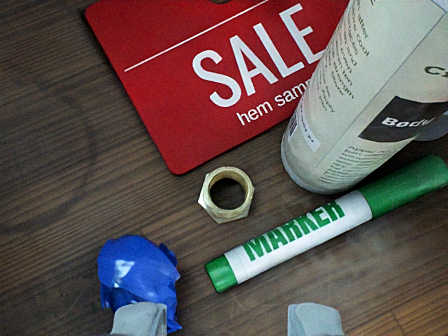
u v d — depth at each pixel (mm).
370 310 336
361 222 333
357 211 329
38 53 360
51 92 355
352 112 228
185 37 363
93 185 345
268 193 347
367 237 344
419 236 346
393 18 169
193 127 351
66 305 330
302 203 347
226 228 342
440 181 335
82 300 331
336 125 247
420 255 343
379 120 222
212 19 366
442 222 348
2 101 353
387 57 184
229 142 350
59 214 340
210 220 343
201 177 348
